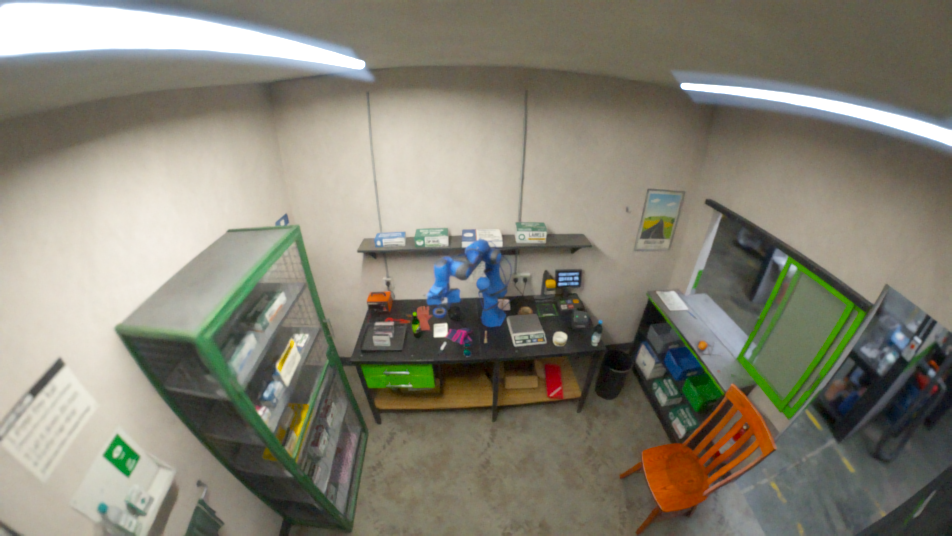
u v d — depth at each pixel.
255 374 1.456
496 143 2.214
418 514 1.904
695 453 1.836
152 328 0.758
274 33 0.576
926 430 1.608
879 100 0.451
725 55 0.652
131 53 0.357
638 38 0.703
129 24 0.205
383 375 2.254
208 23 0.379
